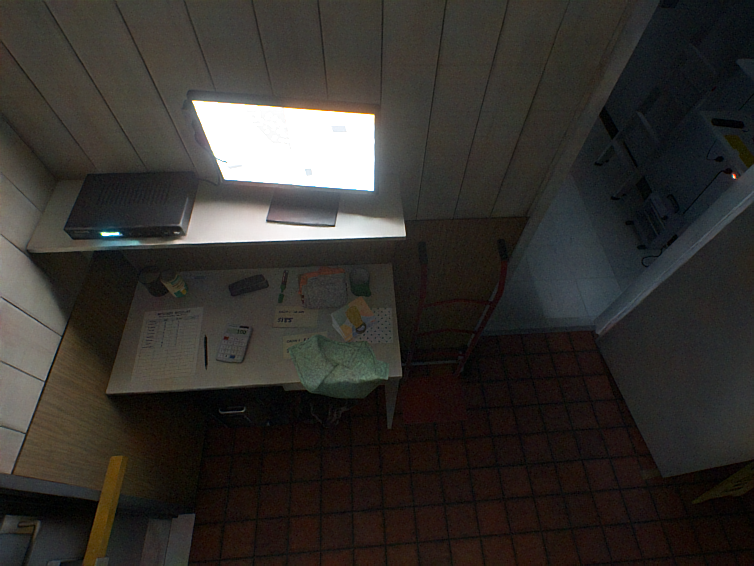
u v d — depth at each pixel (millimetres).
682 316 1937
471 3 898
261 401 1909
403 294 1961
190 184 1168
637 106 3370
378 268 1707
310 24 910
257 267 1682
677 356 2001
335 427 2297
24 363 1073
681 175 2946
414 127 1160
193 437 2094
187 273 1656
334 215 1176
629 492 2184
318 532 2031
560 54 1011
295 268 1690
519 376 2498
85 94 1007
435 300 2035
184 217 1115
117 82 987
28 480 1071
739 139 2297
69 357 1238
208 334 1521
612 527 2095
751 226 1562
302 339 1523
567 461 2255
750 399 1668
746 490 2142
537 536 2061
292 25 909
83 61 941
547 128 1198
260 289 1627
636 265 2977
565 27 957
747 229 1578
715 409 1836
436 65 1013
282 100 910
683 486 2211
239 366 1462
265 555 1974
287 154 1030
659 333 2092
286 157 1038
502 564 1993
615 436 2334
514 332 2651
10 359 1031
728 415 1777
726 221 1706
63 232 1120
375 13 901
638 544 2062
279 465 2183
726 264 1683
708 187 2724
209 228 1148
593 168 3500
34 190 1131
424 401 2387
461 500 2131
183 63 961
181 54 943
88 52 924
